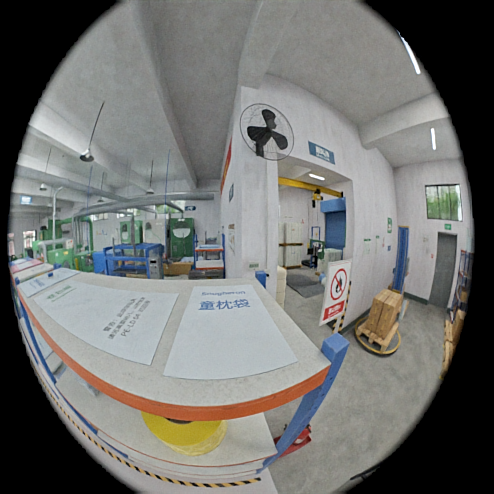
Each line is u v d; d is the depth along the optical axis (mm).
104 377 73
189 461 130
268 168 1466
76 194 3520
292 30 556
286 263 6989
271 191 1492
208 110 2211
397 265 1730
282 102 1443
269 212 1503
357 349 1534
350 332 2024
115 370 96
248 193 1439
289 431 183
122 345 146
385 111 957
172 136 2266
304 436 498
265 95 1386
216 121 2591
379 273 2331
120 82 817
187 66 1124
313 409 155
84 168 2330
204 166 5072
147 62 625
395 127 886
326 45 578
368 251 2059
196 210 6609
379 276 2347
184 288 431
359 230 1924
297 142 1526
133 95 1226
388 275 2597
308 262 7826
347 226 2045
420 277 1500
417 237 1730
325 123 1624
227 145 2997
